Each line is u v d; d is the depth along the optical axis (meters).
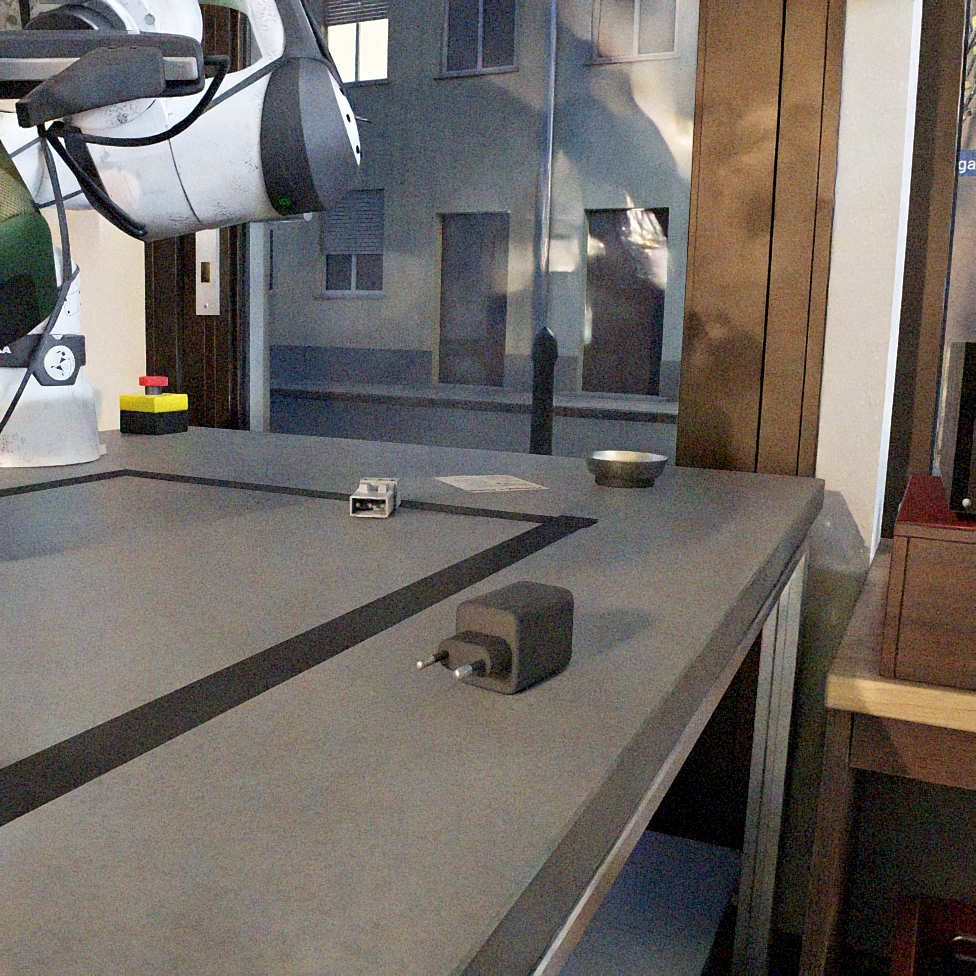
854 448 1.192
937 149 1.275
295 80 0.610
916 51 1.211
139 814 0.308
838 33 1.126
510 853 0.294
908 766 0.808
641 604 0.575
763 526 0.829
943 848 1.204
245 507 0.842
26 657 0.449
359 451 1.251
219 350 1.595
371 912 0.261
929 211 1.289
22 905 0.256
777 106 1.179
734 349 1.241
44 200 1.041
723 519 0.856
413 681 0.437
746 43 1.185
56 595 0.553
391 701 0.413
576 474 1.105
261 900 0.264
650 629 0.526
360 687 0.428
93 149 0.613
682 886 1.139
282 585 0.592
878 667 0.817
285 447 1.269
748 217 1.212
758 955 1.189
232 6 0.723
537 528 0.790
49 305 0.325
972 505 0.747
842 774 0.833
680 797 1.350
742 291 1.227
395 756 0.359
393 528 0.773
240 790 0.328
